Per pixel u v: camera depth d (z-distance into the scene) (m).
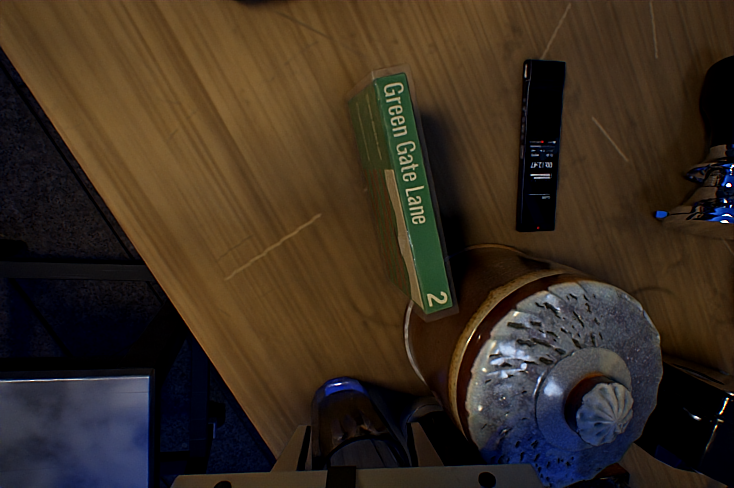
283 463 0.196
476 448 0.191
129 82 0.219
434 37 0.250
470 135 0.264
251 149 0.237
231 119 0.232
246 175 0.238
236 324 0.249
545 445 0.188
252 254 0.246
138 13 0.216
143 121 0.223
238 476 0.165
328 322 0.261
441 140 0.260
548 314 0.184
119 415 0.368
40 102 0.213
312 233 0.251
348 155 0.249
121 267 0.746
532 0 0.259
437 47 0.251
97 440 0.367
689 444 0.238
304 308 0.257
